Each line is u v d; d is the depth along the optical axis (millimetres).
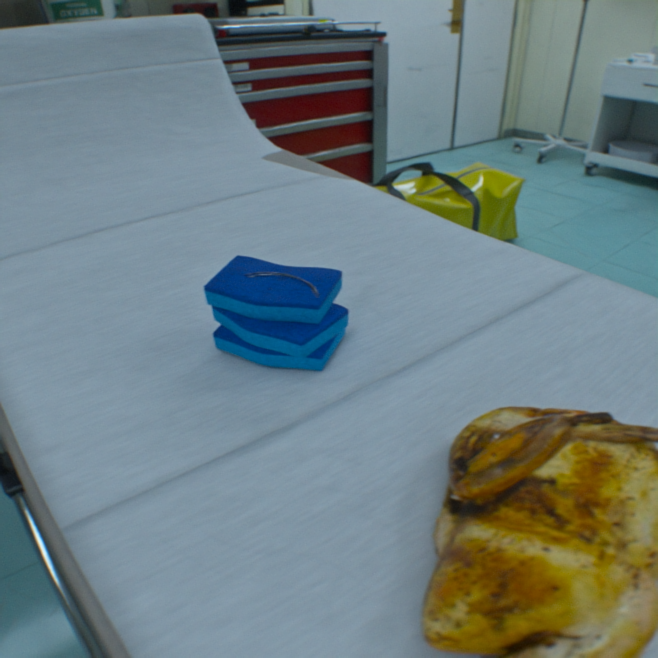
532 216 2086
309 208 743
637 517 244
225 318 439
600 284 563
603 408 388
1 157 766
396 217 729
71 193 770
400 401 406
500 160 2858
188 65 923
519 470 278
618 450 282
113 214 711
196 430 382
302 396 415
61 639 656
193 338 490
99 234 661
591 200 2261
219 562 282
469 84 2857
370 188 814
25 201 742
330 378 434
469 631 212
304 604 257
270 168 873
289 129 1623
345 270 603
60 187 781
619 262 1705
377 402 406
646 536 238
